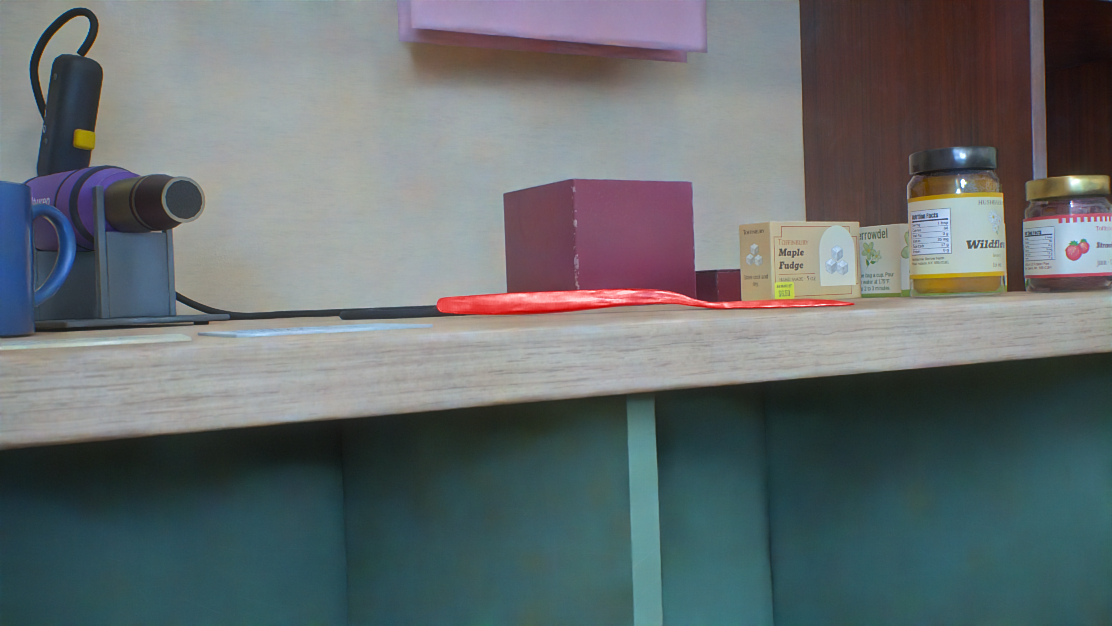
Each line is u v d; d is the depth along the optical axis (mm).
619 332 510
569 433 632
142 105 1022
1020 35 1080
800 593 1290
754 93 1349
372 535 1006
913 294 948
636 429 573
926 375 1096
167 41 1033
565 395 498
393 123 1134
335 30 1107
